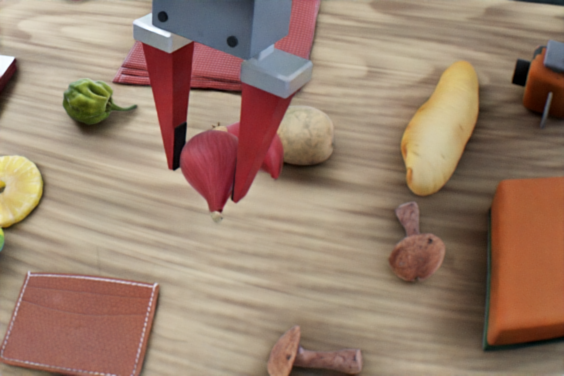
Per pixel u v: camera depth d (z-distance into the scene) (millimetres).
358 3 583
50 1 729
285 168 473
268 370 346
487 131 432
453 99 417
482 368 299
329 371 342
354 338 353
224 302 404
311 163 452
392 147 454
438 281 360
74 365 393
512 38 488
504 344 298
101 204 499
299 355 340
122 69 602
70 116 561
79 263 462
